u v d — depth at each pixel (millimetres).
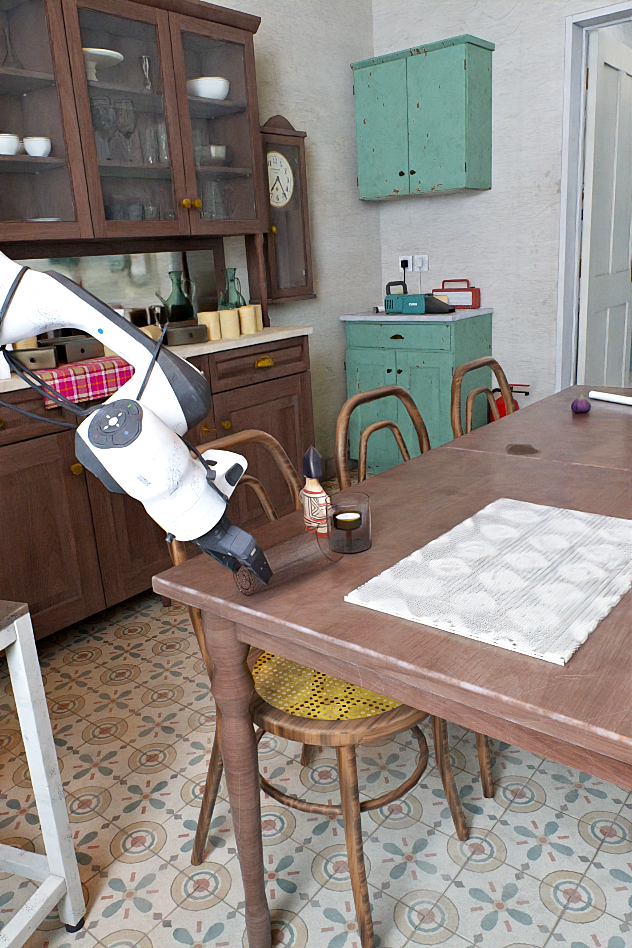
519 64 3505
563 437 1744
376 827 1629
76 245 2709
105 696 2192
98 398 2345
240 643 1136
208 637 1134
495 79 3593
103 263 2803
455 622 910
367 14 3873
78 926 1419
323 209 3810
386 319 3800
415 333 3753
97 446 815
